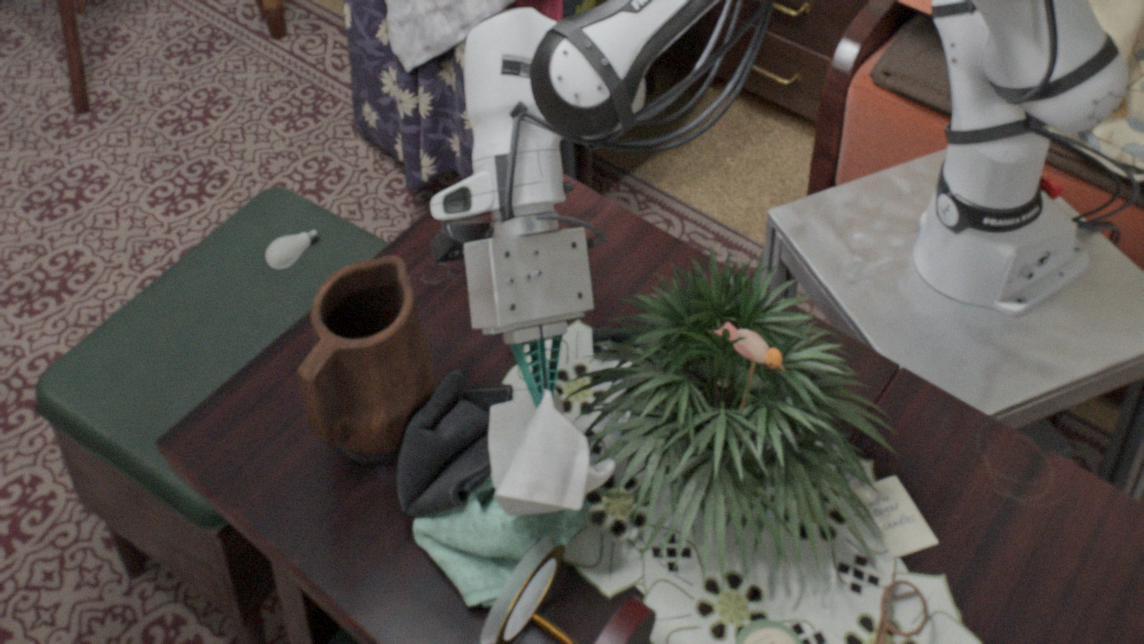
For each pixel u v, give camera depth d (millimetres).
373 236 1843
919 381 1388
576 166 2594
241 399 1387
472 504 1204
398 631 1178
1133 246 1885
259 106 2771
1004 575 1215
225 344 1681
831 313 1634
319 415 1219
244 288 1758
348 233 1845
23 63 2909
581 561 1226
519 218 1147
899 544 1236
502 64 1153
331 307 1284
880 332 1561
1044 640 1169
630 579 1211
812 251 1669
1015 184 1498
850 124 2129
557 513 1248
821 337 1436
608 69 1053
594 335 1407
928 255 1619
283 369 1417
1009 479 1294
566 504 1149
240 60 2905
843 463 1212
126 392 1630
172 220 2496
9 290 2365
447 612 1191
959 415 1354
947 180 1557
